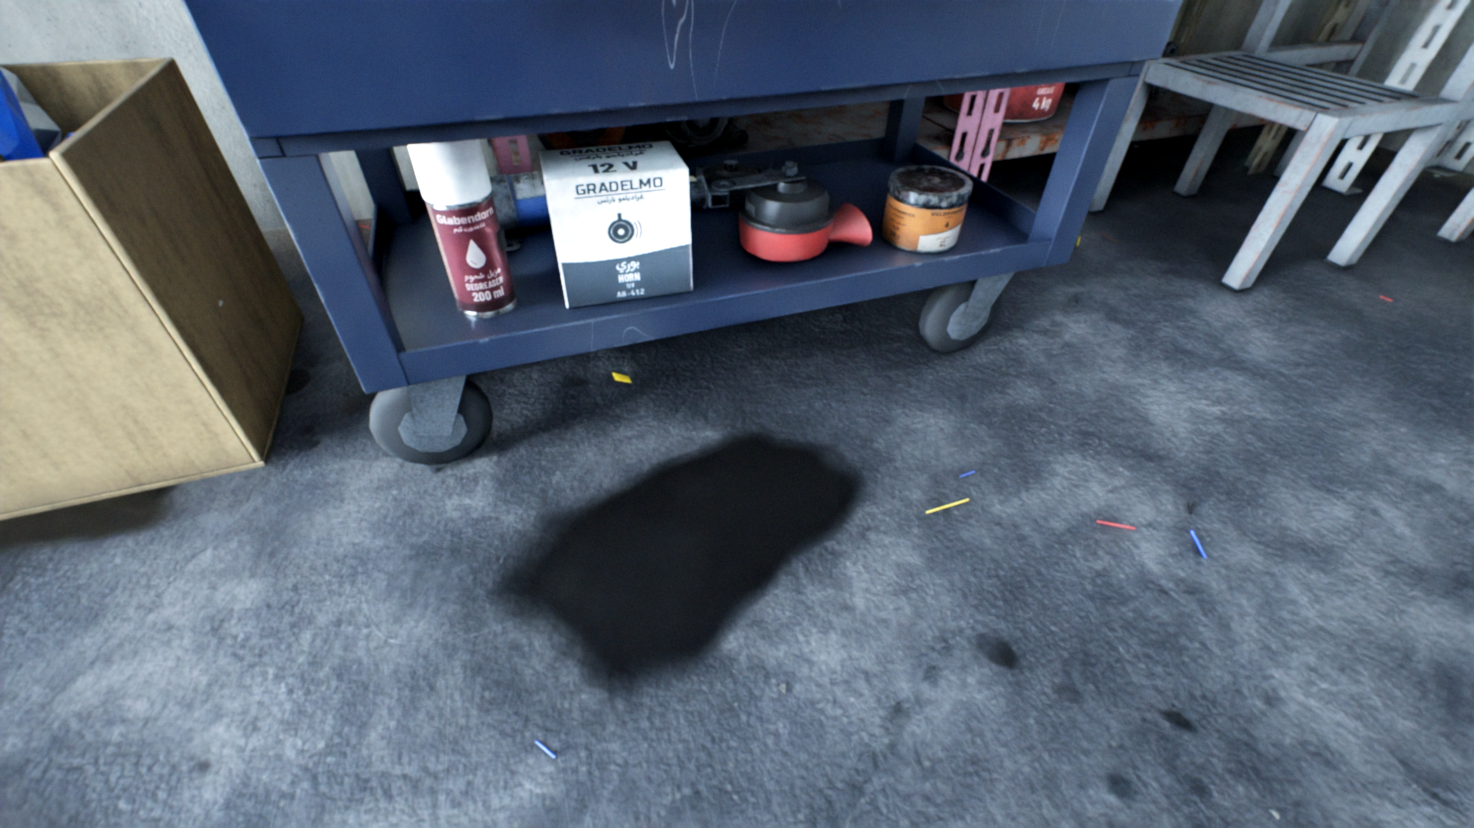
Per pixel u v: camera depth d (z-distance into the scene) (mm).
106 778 401
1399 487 602
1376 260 945
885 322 805
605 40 383
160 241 512
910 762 413
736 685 449
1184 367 741
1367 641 483
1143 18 498
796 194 602
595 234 538
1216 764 415
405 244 665
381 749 415
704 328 558
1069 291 868
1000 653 469
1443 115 786
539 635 476
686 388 700
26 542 534
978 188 758
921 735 426
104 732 422
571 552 532
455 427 575
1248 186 1156
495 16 358
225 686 445
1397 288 884
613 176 513
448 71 366
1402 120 766
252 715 431
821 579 516
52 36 776
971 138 946
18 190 423
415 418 554
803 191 607
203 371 532
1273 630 488
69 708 433
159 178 532
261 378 635
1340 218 1056
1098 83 554
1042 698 446
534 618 486
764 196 601
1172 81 890
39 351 484
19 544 533
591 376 714
